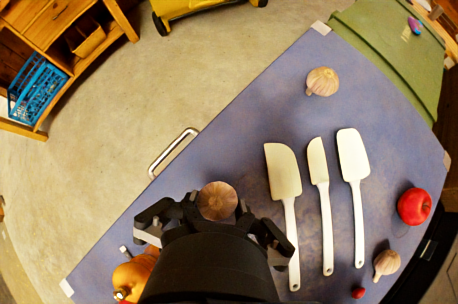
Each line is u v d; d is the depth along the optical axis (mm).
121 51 1148
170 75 1047
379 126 271
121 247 253
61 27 643
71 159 979
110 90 1069
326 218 238
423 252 272
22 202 939
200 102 986
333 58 311
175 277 60
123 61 1119
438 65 394
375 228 230
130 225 268
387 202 237
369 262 215
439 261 197
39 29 540
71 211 896
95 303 228
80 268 250
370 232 229
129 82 1066
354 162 249
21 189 968
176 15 999
